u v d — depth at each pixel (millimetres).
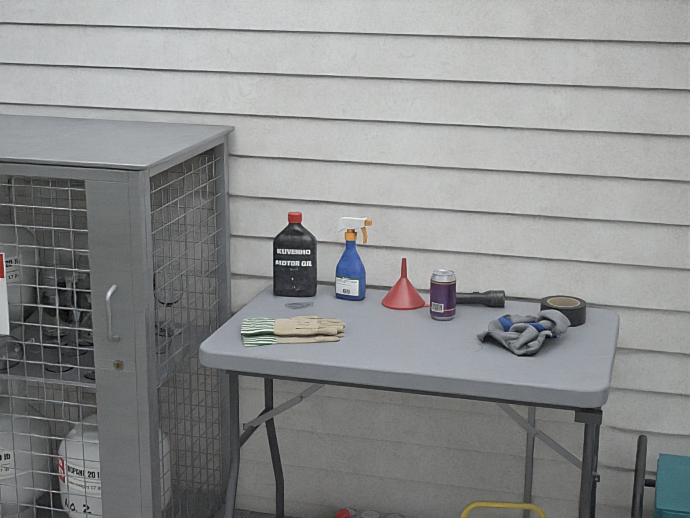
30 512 3488
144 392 2953
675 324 3171
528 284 3246
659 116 3045
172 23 3324
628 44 3026
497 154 3179
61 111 3490
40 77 3478
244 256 3448
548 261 3221
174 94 3379
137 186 2817
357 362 2783
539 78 3098
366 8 3175
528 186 3182
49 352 3273
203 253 3480
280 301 3227
